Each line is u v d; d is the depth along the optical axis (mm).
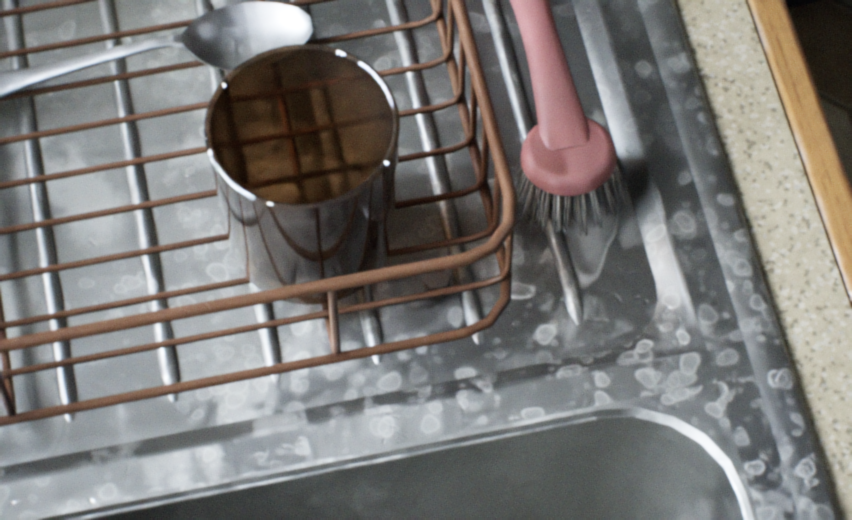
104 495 953
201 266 1015
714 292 1001
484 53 1072
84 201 1032
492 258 1017
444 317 1002
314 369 990
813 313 998
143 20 1082
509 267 984
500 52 1070
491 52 1072
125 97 1057
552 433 975
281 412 980
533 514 1034
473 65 972
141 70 1049
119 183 1037
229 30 1053
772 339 988
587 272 1013
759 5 1080
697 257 1010
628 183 1036
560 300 1006
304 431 968
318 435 967
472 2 1087
